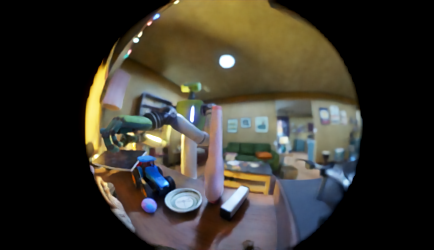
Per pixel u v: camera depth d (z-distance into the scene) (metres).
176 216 0.128
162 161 2.006
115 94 0.449
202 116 0.803
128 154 0.245
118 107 0.520
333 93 1.665
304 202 0.083
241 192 0.199
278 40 0.910
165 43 0.992
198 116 0.753
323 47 0.530
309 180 0.145
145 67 1.425
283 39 0.855
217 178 0.187
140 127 0.175
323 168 0.081
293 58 1.188
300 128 5.069
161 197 0.179
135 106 1.393
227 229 0.111
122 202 0.087
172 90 2.315
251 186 1.279
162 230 0.077
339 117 1.606
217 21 0.731
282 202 0.109
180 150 2.096
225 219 0.138
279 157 1.833
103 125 0.738
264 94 2.834
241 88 2.693
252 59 1.486
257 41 1.043
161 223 0.094
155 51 1.100
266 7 0.360
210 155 0.203
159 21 0.495
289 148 4.957
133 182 0.182
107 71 0.158
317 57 0.858
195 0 0.298
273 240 0.064
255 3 0.338
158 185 0.168
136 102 1.404
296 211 0.072
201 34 0.956
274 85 2.309
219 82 2.414
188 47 1.199
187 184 0.280
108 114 0.835
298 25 0.444
